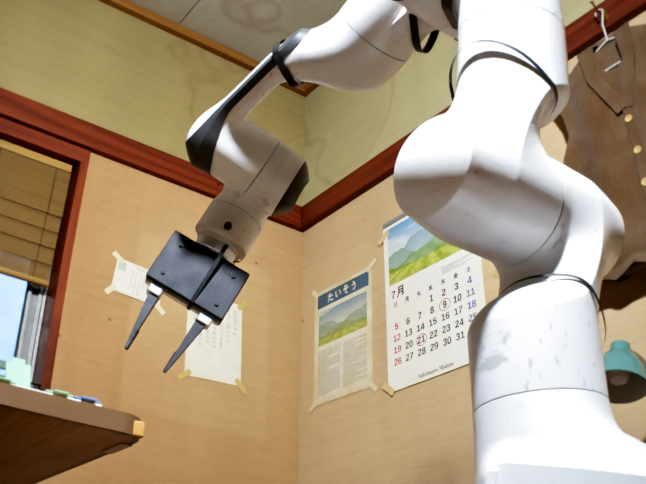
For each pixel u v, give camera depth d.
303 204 2.655
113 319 2.049
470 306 1.865
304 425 2.256
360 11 0.963
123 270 2.128
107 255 2.116
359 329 2.192
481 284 1.858
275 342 2.350
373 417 2.025
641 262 1.436
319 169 2.643
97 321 2.018
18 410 0.776
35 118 2.116
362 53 0.976
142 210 2.247
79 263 2.053
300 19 2.586
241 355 2.256
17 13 2.240
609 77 1.656
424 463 1.822
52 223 2.068
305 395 2.300
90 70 2.329
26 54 2.205
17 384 0.908
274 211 1.134
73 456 0.944
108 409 0.830
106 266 2.101
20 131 2.075
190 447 2.034
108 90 2.342
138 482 1.903
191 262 1.142
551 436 0.540
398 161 0.662
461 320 1.875
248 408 2.196
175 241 1.147
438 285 1.981
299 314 2.452
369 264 2.249
